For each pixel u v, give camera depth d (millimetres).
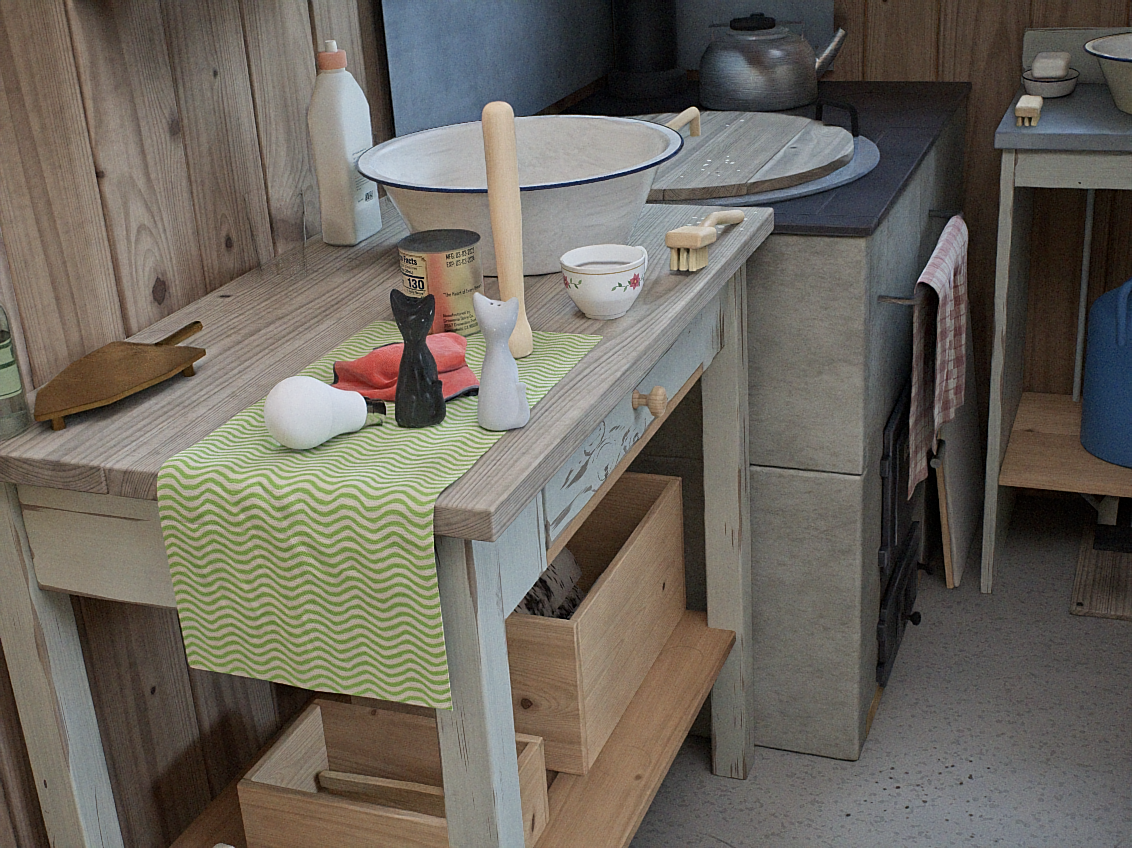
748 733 2100
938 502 2734
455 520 1135
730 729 2087
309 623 1212
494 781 1250
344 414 1240
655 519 1912
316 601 1202
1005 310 2348
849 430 1940
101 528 1314
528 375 1370
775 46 2454
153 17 1576
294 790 1572
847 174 2029
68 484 1266
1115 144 2182
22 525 1346
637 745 1795
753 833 2007
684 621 2053
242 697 1850
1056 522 2765
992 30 2572
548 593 1966
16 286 1425
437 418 1263
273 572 1207
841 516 1991
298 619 1214
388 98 2063
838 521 1996
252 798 1588
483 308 1225
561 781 1740
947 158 2450
